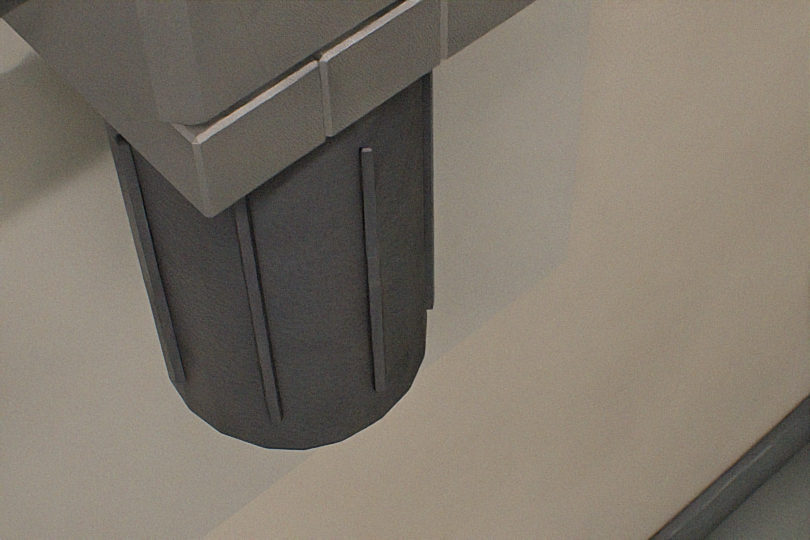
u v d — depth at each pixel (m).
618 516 1.300
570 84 0.717
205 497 0.722
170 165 0.313
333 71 0.311
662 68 0.834
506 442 1.015
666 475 1.323
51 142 0.500
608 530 1.305
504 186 0.734
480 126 0.684
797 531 1.512
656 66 0.828
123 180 0.377
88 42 0.297
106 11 0.279
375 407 0.440
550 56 0.688
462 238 0.737
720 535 1.512
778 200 1.091
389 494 0.937
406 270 0.406
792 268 1.210
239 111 0.300
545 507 1.152
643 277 1.002
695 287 1.081
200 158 0.299
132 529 0.693
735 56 0.890
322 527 0.900
